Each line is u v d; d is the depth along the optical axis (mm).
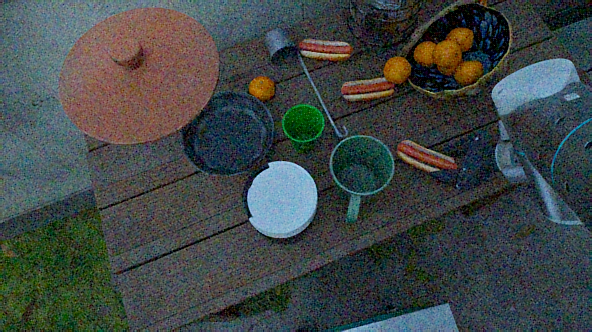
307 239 809
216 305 766
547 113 417
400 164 865
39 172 1292
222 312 1186
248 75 958
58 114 1092
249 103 903
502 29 841
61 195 1471
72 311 1490
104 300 1502
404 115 908
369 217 823
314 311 1471
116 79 548
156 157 883
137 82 545
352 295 1489
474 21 895
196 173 877
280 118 913
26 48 873
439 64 853
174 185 858
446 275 1509
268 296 1490
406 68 858
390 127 898
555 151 368
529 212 1591
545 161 388
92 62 565
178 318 759
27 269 1551
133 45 524
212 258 799
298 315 1467
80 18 860
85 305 1492
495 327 1439
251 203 679
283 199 680
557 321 1441
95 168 877
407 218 820
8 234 1557
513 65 951
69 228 1604
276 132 900
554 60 510
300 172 697
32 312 1492
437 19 894
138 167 876
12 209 1424
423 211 825
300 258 795
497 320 1447
